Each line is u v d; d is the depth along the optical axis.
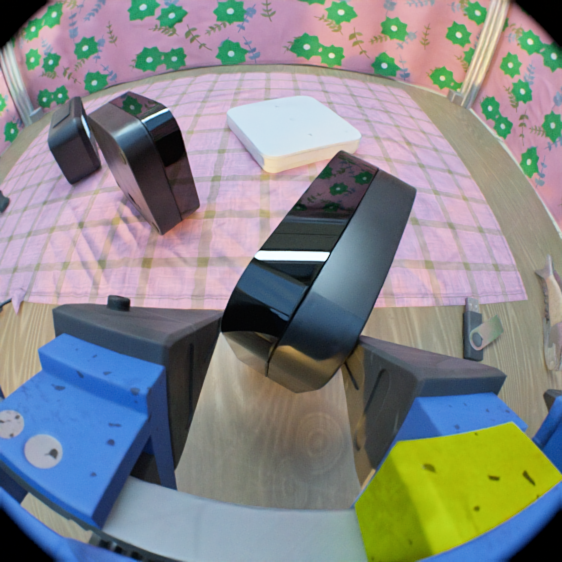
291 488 0.119
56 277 0.171
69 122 0.166
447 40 0.302
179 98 0.313
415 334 0.167
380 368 0.057
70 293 0.165
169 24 0.294
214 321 0.076
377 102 0.332
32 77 0.261
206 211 0.206
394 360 0.052
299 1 0.278
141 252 0.185
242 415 0.140
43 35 0.182
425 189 0.237
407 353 0.059
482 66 0.301
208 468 0.122
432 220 0.217
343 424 0.139
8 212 0.208
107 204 0.209
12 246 0.183
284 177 0.228
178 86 0.340
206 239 0.193
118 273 0.175
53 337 0.148
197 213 0.205
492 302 0.180
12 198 0.220
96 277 0.173
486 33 0.228
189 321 0.058
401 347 0.070
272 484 0.120
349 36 0.340
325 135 0.232
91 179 0.227
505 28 0.188
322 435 0.136
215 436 0.132
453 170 0.263
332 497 0.116
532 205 0.262
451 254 0.200
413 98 0.371
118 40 0.287
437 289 0.183
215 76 0.356
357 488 0.119
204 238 0.193
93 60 0.307
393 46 0.352
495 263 0.200
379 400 0.054
